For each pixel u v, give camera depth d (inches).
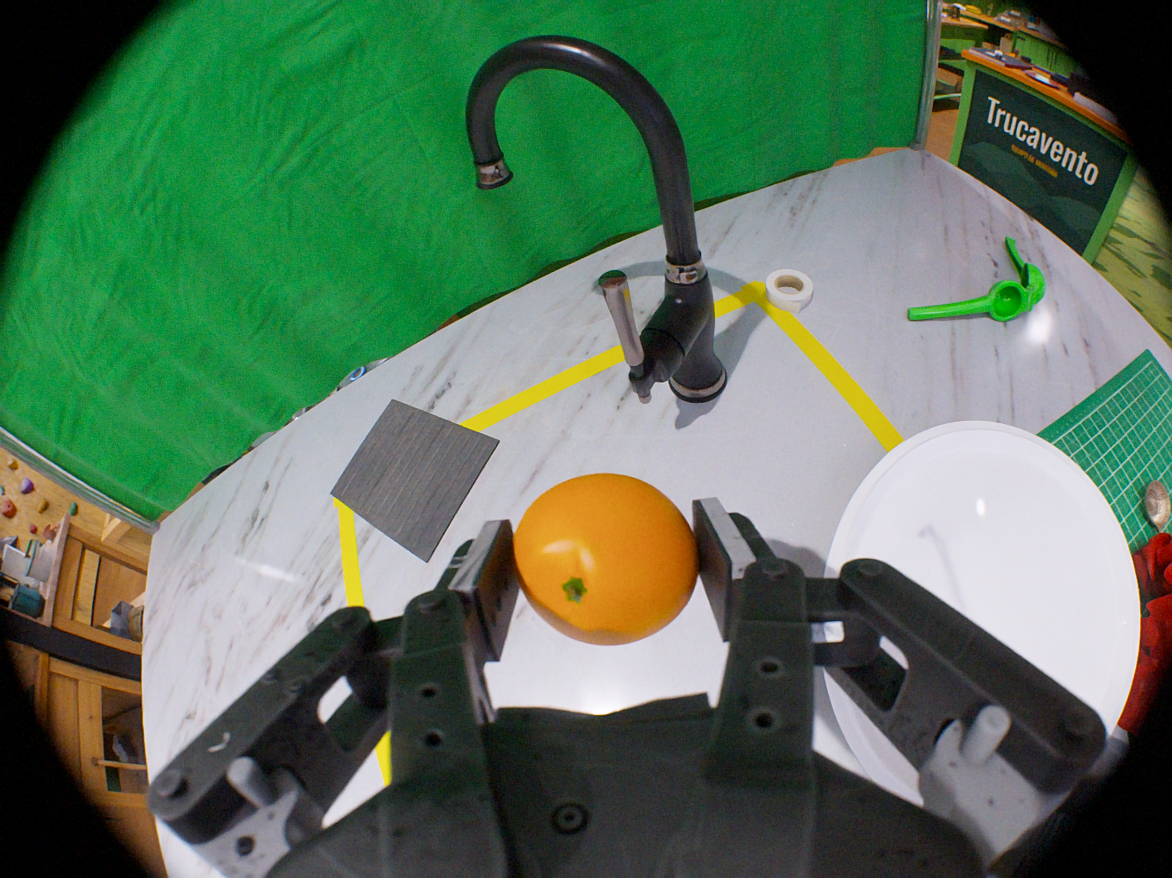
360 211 18.63
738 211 24.66
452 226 21.56
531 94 17.20
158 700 17.45
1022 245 17.89
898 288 18.72
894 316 17.97
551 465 18.79
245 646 18.02
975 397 14.83
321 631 2.85
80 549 41.42
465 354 23.91
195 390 21.22
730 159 23.64
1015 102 38.02
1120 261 34.11
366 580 18.25
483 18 13.31
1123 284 35.29
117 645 41.32
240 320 19.35
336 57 12.32
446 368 23.77
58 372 14.17
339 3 10.33
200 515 24.57
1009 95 38.21
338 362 25.43
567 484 4.55
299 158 14.99
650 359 13.67
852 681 2.67
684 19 15.78
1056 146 35.65
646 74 17.99
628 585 3.74
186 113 10.30
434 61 14.41
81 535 42.36
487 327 24.59
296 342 22.60
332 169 16.34
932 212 20.96
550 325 23.23
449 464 20.12
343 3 10.40
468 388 22.47
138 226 12.48
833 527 14.36
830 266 20.54
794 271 19.92
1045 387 13.77
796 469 15.84
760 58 18.03
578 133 19.96
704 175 24.53
